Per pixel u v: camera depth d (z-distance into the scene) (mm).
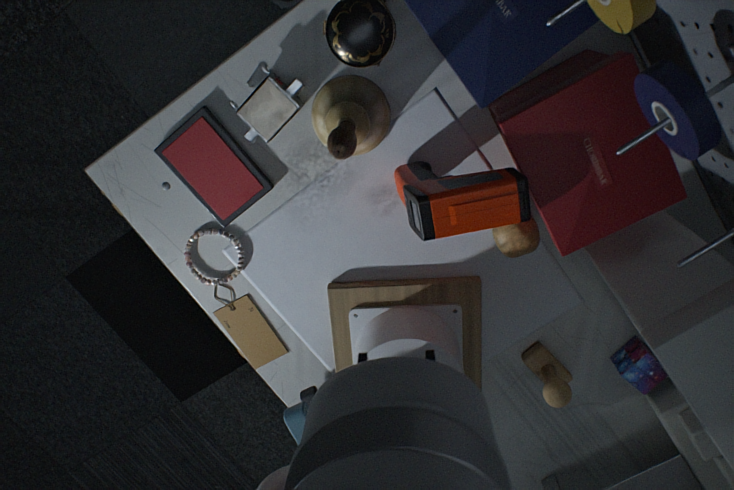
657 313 497
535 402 768
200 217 692
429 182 561
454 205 530
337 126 578
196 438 1937
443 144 649
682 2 459
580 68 555
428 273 707
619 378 750
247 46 620
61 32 1486
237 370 1835
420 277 709
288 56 622
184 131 644
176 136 647
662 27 524
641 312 511
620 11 387
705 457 658
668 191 538
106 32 1482
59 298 1765
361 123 587
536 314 721
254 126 621
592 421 776
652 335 475
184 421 1914
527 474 812
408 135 647
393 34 566
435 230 540
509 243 649
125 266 1718
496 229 654
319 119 629
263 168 667
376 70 624
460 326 708
